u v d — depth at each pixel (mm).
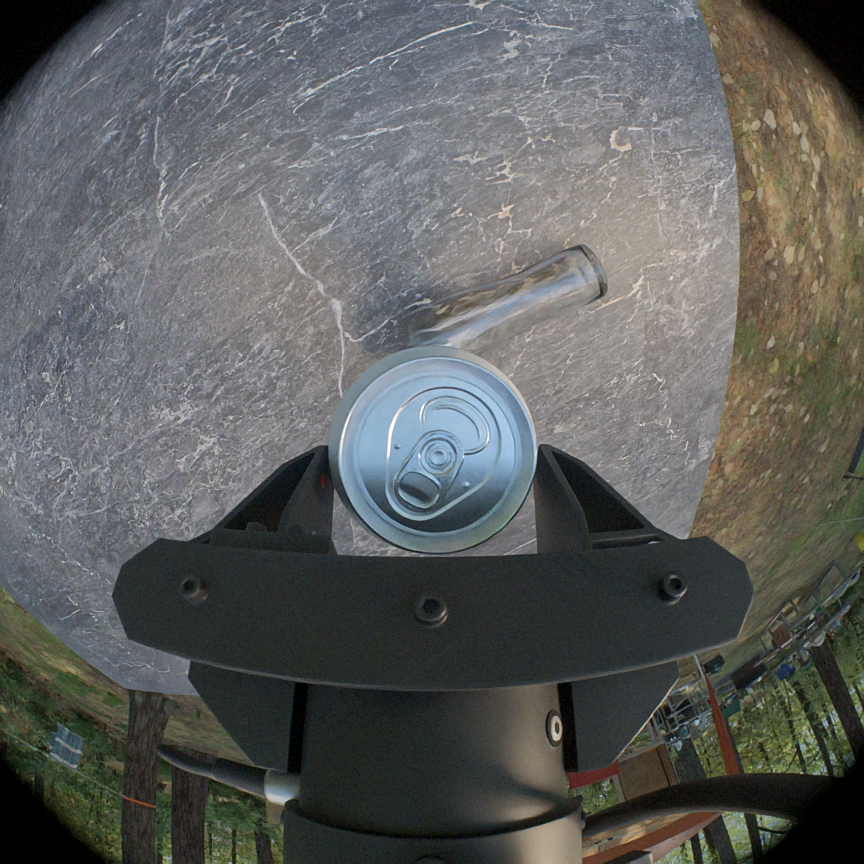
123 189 227
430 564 60
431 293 327
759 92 698
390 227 292
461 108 242
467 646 51
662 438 453
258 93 211
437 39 204
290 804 53
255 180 253
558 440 430
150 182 231
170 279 283
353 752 53
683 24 176
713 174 274
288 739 63
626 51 206
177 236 264
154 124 203
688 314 361
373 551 492
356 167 261
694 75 212
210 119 215
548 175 278
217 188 250
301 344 336
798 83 612
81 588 499
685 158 267
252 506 108
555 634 51
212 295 298
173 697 2656
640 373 395
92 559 458
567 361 378
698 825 1924
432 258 310
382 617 54
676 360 392
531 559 60
